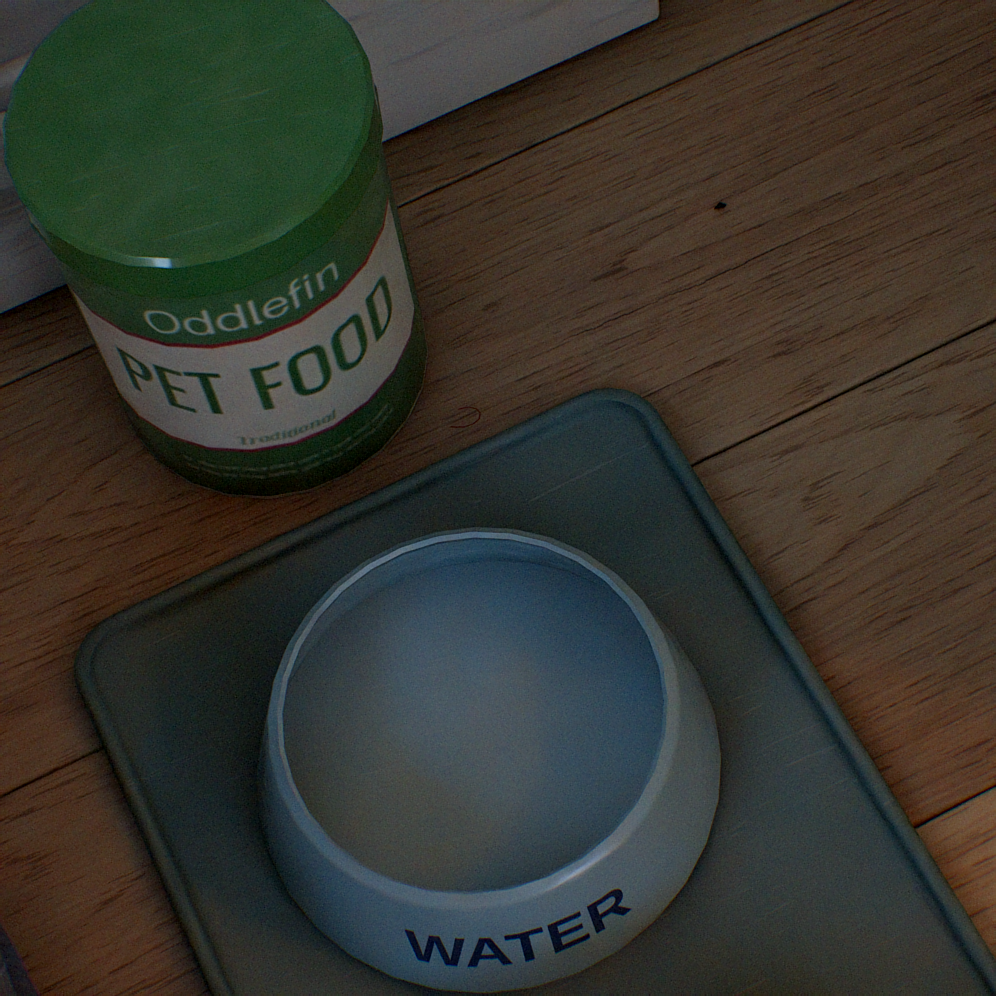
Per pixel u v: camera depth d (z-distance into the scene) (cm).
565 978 73.4
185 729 78.6
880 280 85.0
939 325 83.9
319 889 72.5
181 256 69.8
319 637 78.2
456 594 79.1
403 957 72.4
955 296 84.4
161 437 81.2
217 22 74.1
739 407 83.0
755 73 89.9
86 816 77.9
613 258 86.5
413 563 77.6
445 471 81.9
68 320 87.4
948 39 89.9
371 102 72.0
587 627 78.1
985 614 78.4
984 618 78.4
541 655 77.8
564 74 90.7
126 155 71.9
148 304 72.2
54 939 76.0
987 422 81.9
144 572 82.0
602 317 85.3
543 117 89.8
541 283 86.3
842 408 82.7
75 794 78.3
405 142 89.9
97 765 78.8
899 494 80.9
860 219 86.3
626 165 88.4
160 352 74.9
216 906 75.6
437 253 87.3
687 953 73.4
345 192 71.2
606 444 82.4
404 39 85.4
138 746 78.5
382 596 79.3
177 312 72.4
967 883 74.1
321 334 75.5
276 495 82.7
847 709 77.3
